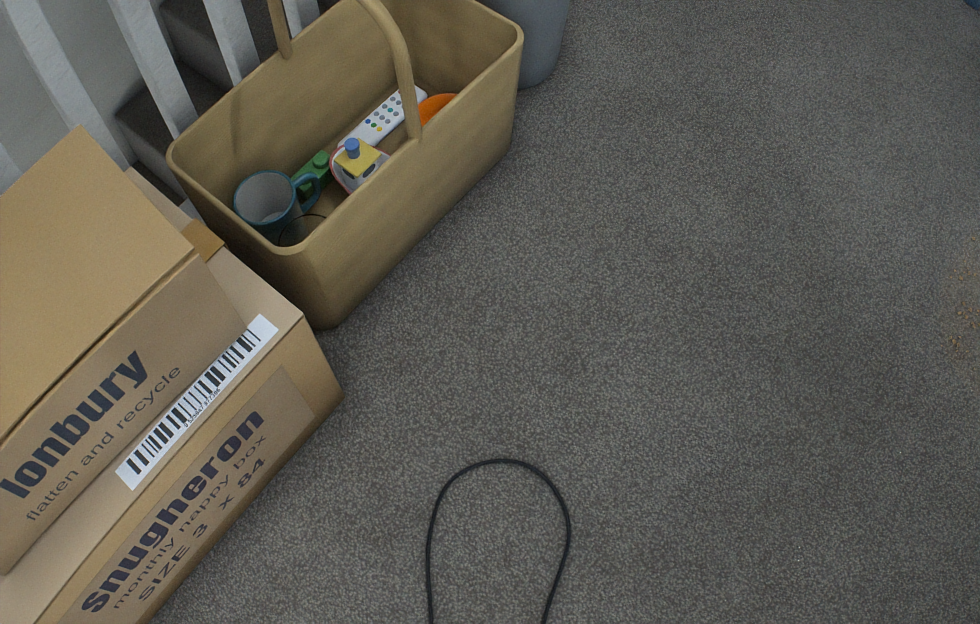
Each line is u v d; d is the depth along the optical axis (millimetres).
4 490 551
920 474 948
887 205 1104
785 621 874
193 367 686
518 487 927
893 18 1267
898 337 1022
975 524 923
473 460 937
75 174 610
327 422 947
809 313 1030
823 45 1224
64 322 557
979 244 1088
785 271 1052
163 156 1802
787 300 1036
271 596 863
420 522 906
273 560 880
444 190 1002
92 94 1747
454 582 881
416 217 982
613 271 1041
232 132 907
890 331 1025
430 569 885
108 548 666
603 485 931
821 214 1091
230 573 870
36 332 553
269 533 892
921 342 1020
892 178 1124
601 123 1134
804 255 1064
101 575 680
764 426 967
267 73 895
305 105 993
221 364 714
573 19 1215
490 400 966
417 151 866
